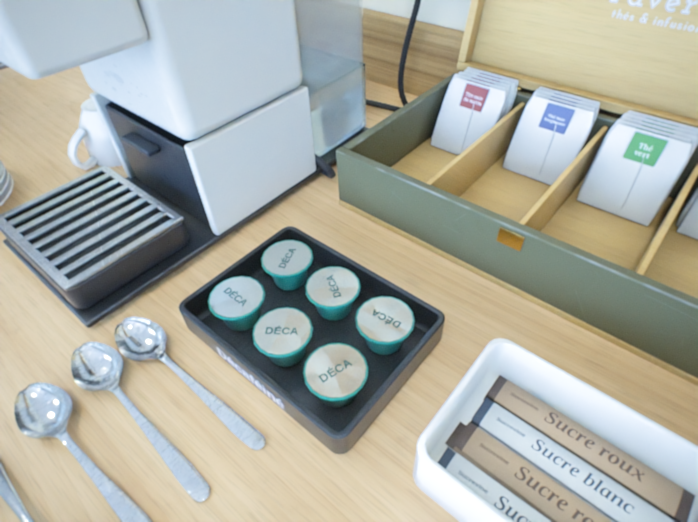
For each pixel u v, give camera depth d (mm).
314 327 319
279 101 364
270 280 351
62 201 375
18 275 368
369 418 260
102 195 414
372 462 257
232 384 294
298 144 402
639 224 382
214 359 307
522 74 455
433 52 521
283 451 262
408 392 286
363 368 267
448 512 238
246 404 284
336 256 341
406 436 267
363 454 260
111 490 244
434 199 338
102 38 245
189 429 273
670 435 224
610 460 238
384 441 265
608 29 395
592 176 392
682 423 268
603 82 414
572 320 318
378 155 422
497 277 342
